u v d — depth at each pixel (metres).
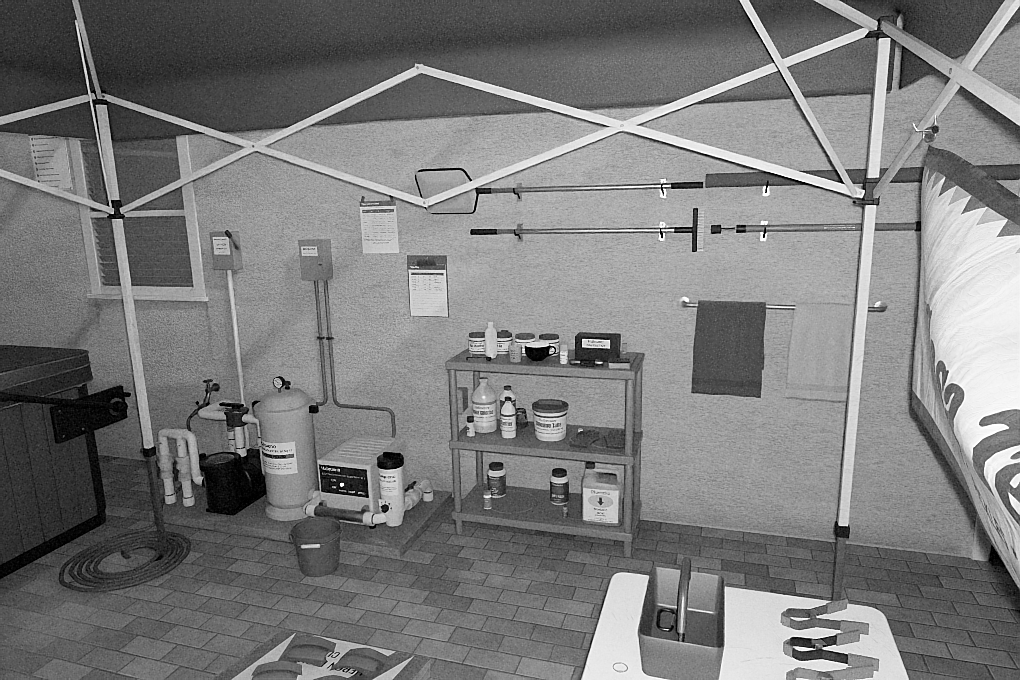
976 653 2.452
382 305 3.738
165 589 2.997
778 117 2.955
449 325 3.639
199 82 2.724
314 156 3.677
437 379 3.728
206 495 3.579
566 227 3.338
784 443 3.232
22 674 2.468
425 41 2.323
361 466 3.314
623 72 2.252
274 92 2.657
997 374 0.878
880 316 2.993
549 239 3.376
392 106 2.526
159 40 2.401
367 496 3.337
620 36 2.182
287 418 3.400
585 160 3.244
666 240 3.206
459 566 3.129
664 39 2.163
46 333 4.560
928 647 2.492
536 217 3.373
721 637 1.327
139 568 3.147
